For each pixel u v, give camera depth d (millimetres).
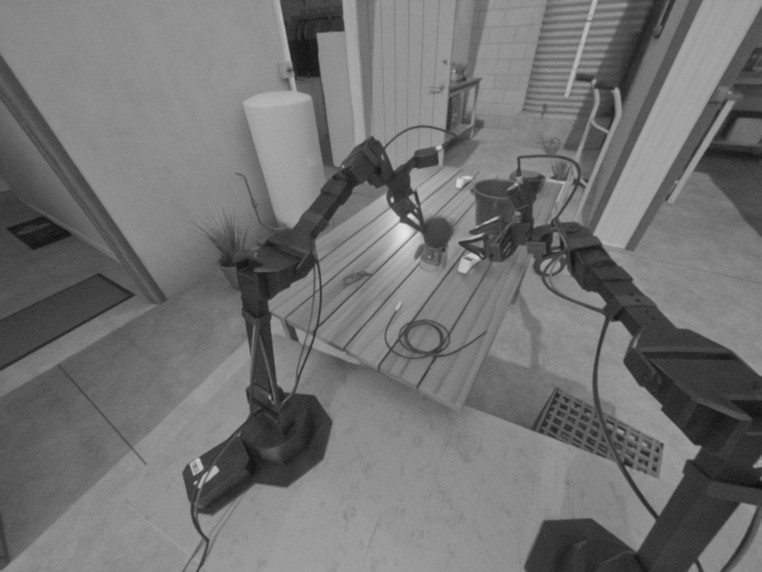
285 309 891
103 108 1559
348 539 542
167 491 613
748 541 299
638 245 2404
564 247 511
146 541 1092
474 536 538
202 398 1525
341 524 559
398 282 966
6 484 1257
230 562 525
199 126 1962
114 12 1484
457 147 4653
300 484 613
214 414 737
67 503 1195
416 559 518
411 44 2661
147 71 1658
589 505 565
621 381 1499
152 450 1338
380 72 2917
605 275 441
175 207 1996
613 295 413
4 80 1271
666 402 298
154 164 1822
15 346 1844
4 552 1065
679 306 1874
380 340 785
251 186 2416
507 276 966
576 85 4052
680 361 319
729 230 2516
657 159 1976
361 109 3270
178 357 1733
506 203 1023
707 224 2604
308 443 665
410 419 706
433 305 877
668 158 1945
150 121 1739
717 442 273
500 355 1649
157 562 1046
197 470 591
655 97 1818
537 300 1969
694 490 298
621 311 398
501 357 1639
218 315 1989
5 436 1416
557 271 2092
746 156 3824
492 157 4217
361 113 3297
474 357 732
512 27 4530
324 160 4437
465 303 878
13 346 1845
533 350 1665
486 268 1003
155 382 1610
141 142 1735
